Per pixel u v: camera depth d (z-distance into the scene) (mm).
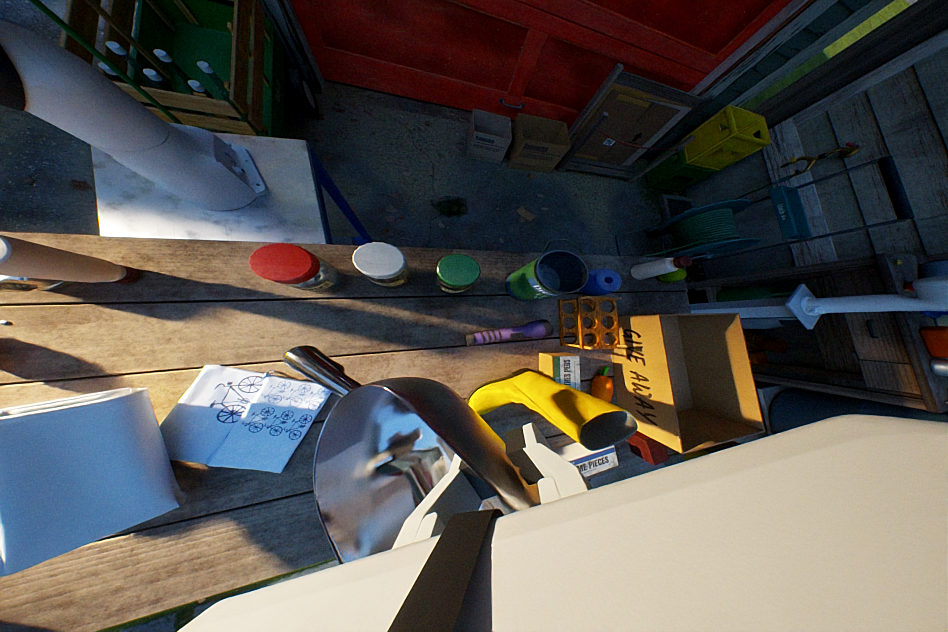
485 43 1092
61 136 892
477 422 106
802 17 982
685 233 1265
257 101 765
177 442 282
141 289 303
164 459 259
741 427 439
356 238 997
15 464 200
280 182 461
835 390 1028
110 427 229
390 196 1221
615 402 483
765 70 1210
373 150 1234
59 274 236
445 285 375
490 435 100
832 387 1035
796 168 1366
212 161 359
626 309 531
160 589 267
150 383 291
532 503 69
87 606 251
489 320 432
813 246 1326
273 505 307
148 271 307
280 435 308
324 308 359
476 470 73
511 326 443
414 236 1224
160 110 667
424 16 984
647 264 515
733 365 465
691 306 1330
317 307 356
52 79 219
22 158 853
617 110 1255
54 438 213
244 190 419
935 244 1018
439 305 410
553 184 1548
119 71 542
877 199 1140
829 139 1262
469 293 429
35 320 272
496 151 1340
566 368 406
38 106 230
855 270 965
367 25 1004
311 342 347
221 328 320
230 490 297
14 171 842
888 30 994
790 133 1379
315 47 1066
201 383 297
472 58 1152
